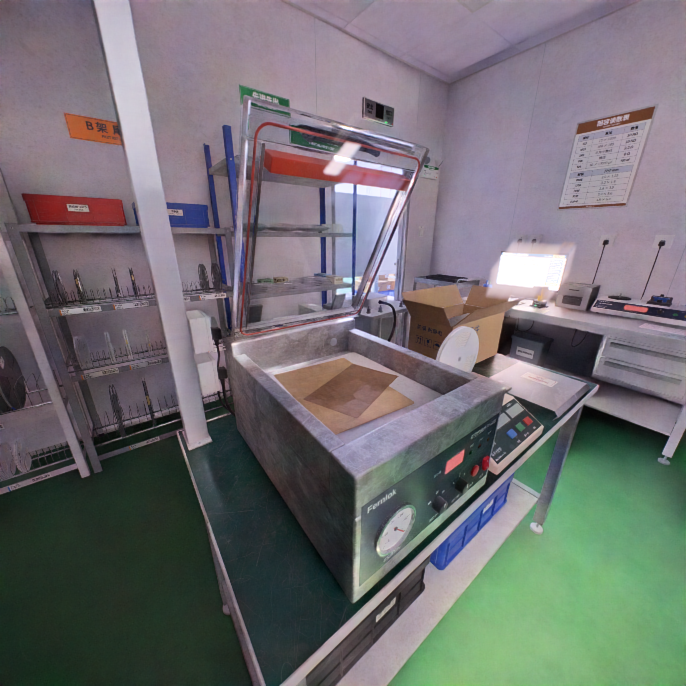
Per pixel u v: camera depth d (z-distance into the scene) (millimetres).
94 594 1083
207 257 2052
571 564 1196
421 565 862
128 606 1049
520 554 1232
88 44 1463
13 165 1425
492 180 2800
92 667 901
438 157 3138
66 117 1484
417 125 2849
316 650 382
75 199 1342
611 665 915
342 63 2248
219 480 644
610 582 1135
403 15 2023
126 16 483
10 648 941
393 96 2599
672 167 1915
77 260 1655
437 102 2921
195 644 954
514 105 2538
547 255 2389
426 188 3156
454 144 3021
